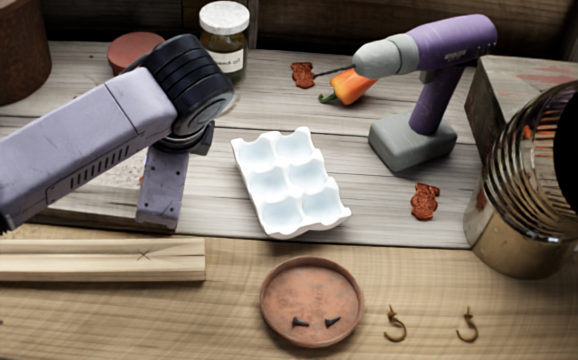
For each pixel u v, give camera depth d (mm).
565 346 690
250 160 842
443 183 851
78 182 526
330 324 685
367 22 1042
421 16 1028
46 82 930
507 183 664
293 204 772
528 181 620
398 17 1032
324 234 778
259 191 807
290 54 1016
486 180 725
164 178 645
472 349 683
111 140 508
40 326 657
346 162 863
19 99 894
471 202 777
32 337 647
